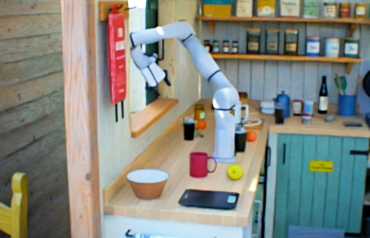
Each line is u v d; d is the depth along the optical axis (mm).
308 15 3563
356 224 3357
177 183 2259
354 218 3352
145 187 2015
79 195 1907
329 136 3281
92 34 1829
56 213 3457
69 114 1850
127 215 2000
